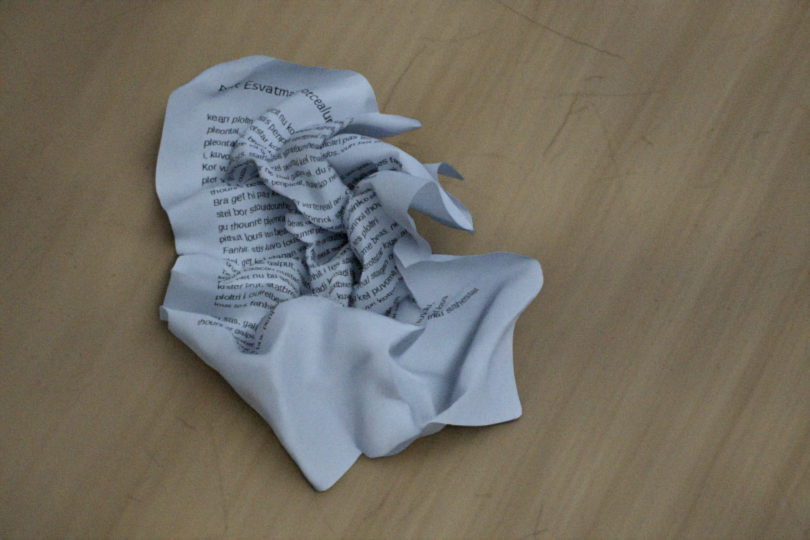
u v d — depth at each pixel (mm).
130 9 964
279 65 904
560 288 901
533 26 966
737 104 949
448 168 896
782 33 968
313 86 917
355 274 891
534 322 893
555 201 922
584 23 967
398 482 856
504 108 944
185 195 913
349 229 872
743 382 882
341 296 872
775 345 891
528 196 923
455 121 940
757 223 919
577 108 945
